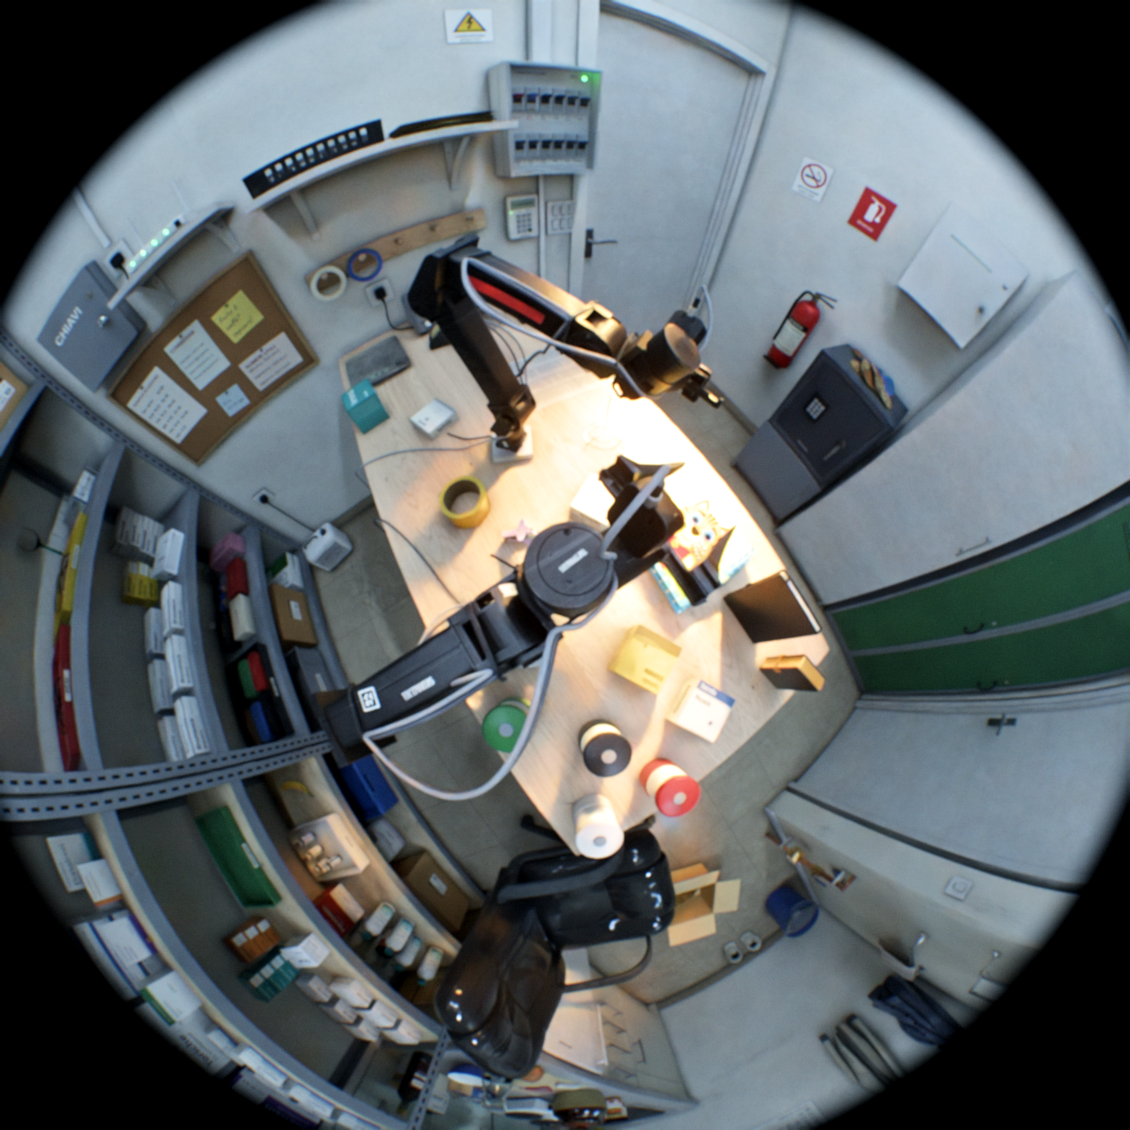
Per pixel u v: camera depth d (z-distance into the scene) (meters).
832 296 0.740
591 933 0.600
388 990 0.253
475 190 0.493
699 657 0.536
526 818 1.139
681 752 0.486
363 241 0.487
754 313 1.187
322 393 0.877
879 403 0.702
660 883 0.649
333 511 1.446
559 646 0.542
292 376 0.723
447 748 1.267
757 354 1.366
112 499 0.367
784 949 0.645
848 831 0.632
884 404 0.706
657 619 0.556
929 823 0.350
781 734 1.269
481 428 0.672
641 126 0.360
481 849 1.112
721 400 0.366
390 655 1.384
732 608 0.550
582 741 0.443
